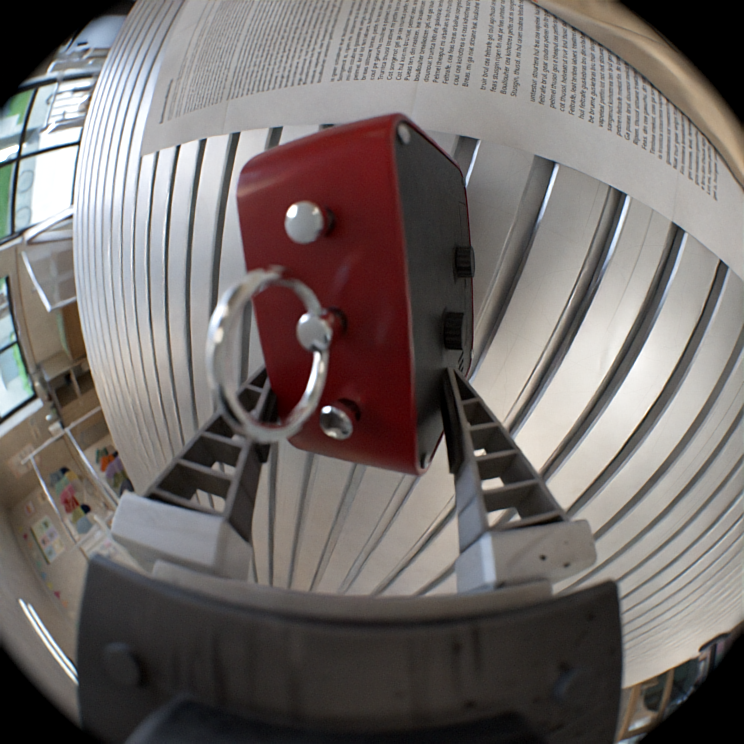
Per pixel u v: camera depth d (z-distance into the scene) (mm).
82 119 592
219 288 203
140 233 222
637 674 210
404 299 58
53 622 1050
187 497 69
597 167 85
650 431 118
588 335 119
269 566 407
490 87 87
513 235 127
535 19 52
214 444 71
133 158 189
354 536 260
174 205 190
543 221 109
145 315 266
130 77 145
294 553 350
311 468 260
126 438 483
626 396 120
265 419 78
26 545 1644
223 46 111
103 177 221
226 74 124
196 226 189
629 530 143
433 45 84
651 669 188
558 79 70
